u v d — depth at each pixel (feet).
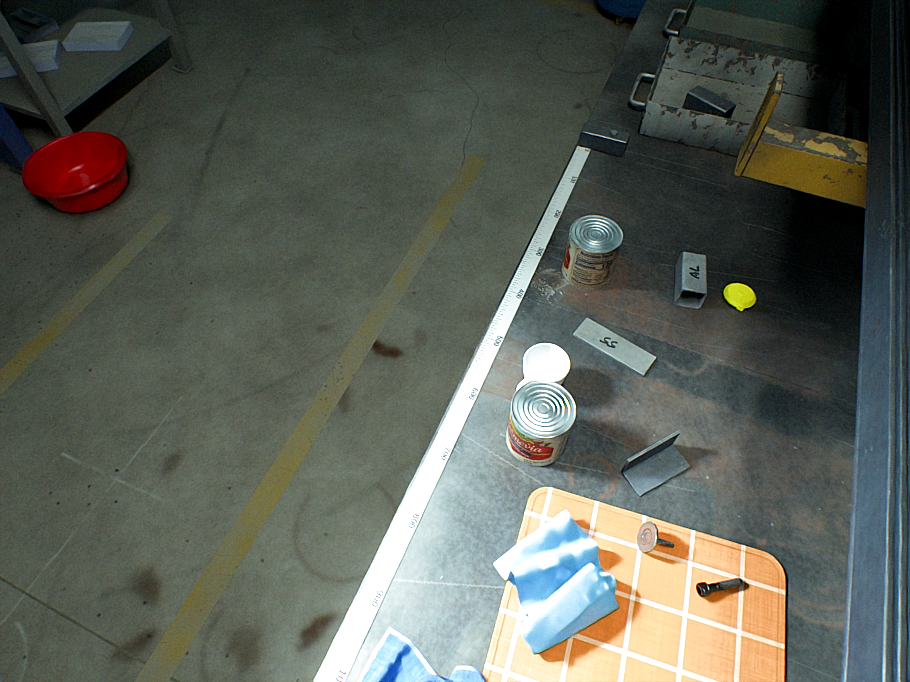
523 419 2.429
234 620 4.906
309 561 5.176
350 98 9.121
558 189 3.637
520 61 9.671
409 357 6.386
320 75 9.493
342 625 2.253
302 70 9.582
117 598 5.009
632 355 2.923
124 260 7.235
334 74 9.505
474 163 8.209
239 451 5.778
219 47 10.019
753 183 3.662
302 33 10.247
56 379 6.266
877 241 1.575
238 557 5.199
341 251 7.283
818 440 2.670
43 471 5.672
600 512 2.485
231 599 5.001
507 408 2.780
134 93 9.272
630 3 9.780
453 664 2.174
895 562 1.044
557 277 3.237
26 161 7.638
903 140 1.708
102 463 5.715
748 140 1.998
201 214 7.684
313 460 5.718
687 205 3.553
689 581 2.323
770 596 2.287
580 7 10.677
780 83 1.841
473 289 6.919
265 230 7.504
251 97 9.167
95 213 7.718
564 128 8.643
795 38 4.616
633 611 2.263
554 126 8.672
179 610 4.952
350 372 6.284
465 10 10.647
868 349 1.410
